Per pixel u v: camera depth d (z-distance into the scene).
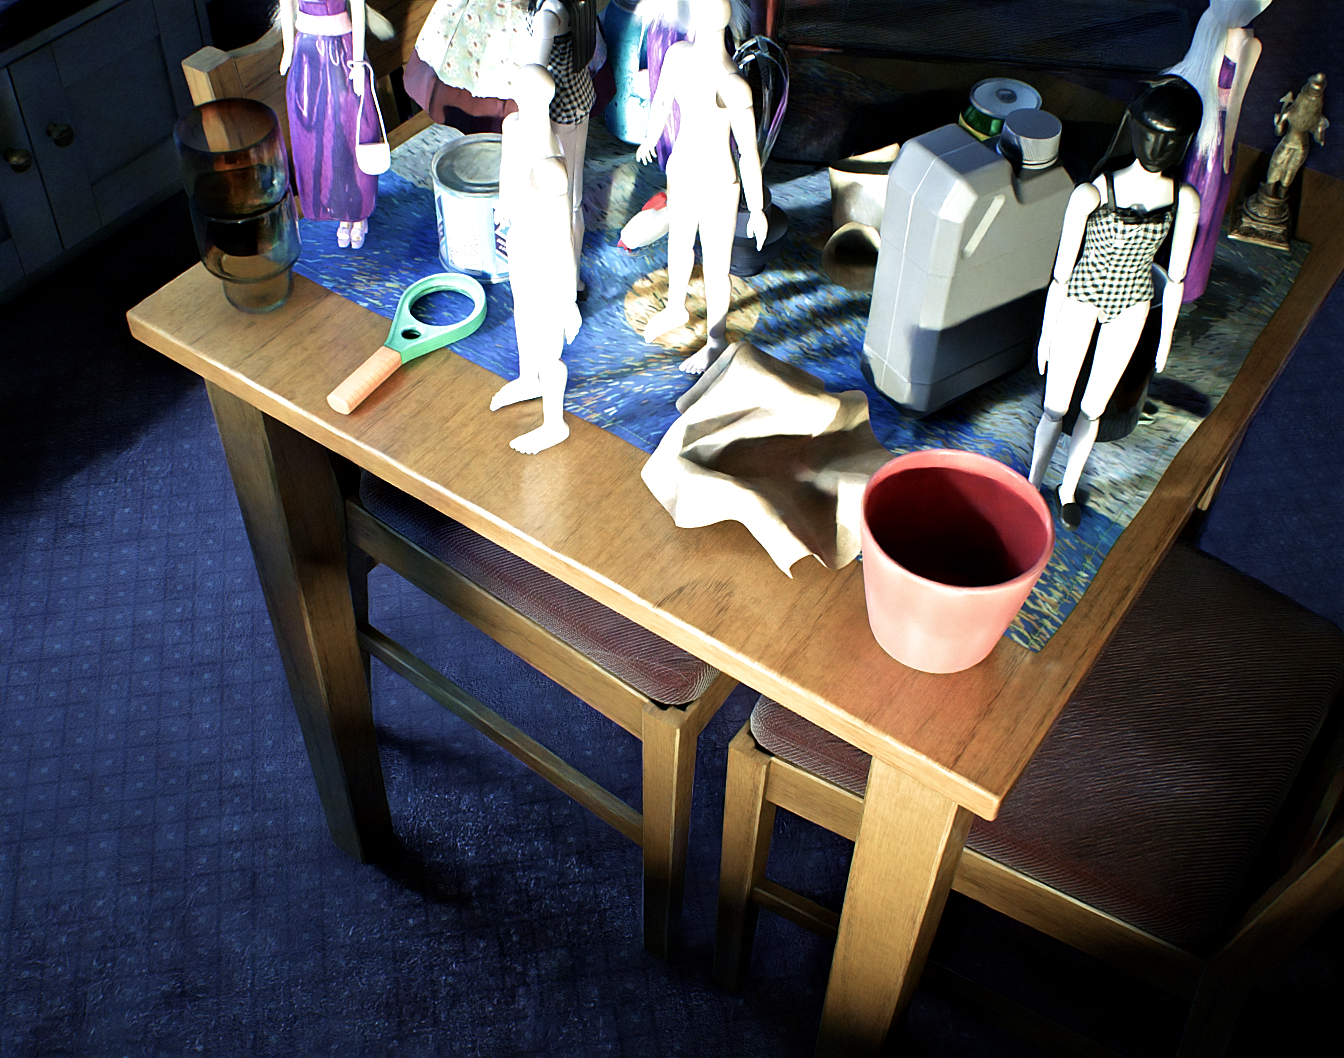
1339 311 2.314
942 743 0.881
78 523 1.977
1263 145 2.608
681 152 0.993
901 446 1.042
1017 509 0.897
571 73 0.978
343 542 1.490
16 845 1.660
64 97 2.129
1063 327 0.887
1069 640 0.933
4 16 1.998
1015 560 0.908
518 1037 1.527
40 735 1.757
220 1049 1.511
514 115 0.902
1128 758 1.209
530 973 1.573
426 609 1.894
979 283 0.983
